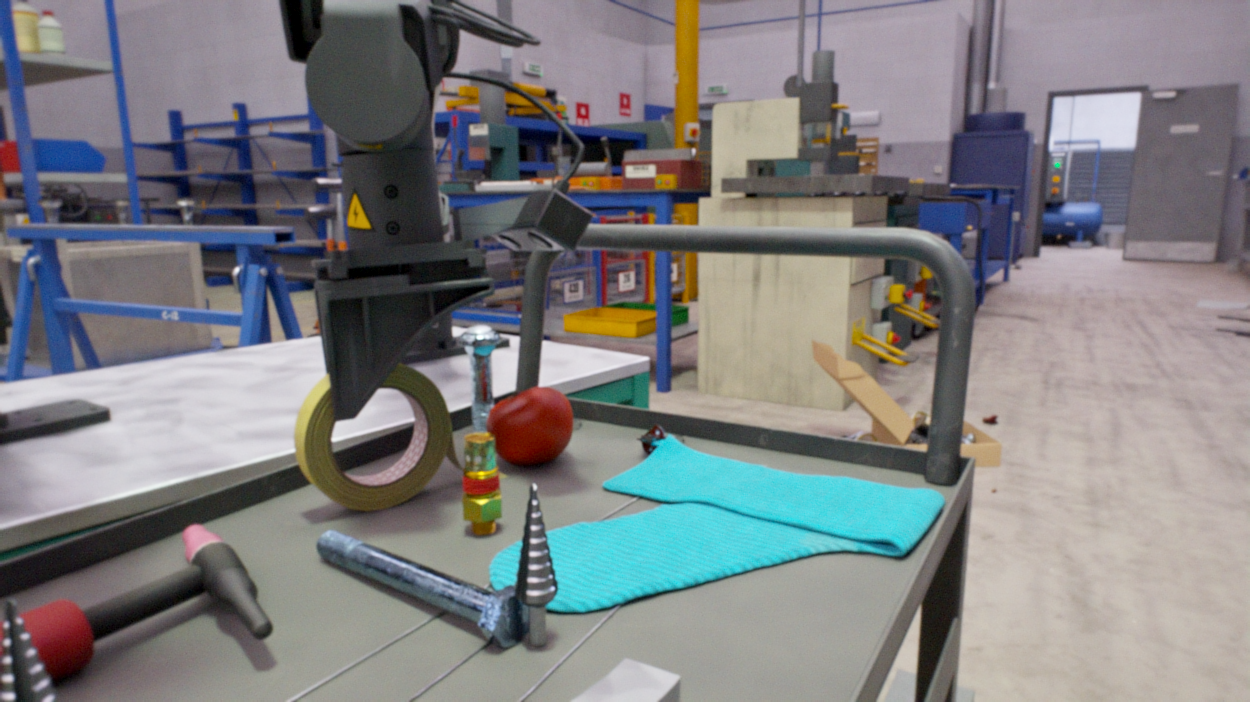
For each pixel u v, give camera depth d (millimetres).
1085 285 7266
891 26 9472
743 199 3209
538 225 463
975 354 4235
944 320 537
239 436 620
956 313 531
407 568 388
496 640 344
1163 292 6715
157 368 873
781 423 2999
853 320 3159
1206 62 9110
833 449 587
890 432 2548
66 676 331
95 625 337
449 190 4188
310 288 7479
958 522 528
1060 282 7523
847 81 9840
